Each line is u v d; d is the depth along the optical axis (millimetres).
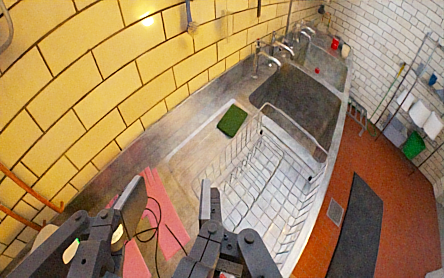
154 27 409
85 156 390
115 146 479
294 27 1048
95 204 471
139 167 578
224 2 555
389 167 1316
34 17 148
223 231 65
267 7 777
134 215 86
